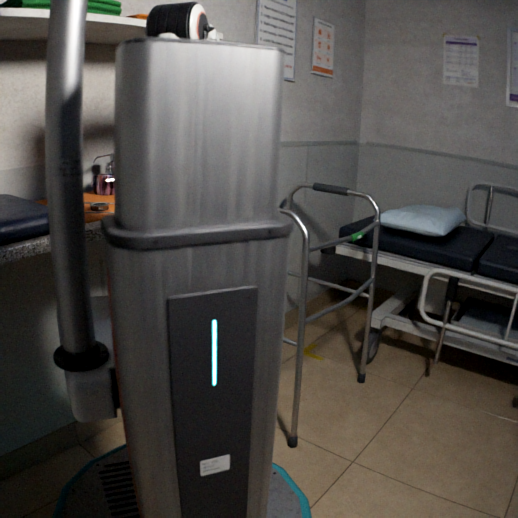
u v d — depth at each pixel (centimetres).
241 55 47.3
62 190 55.5
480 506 121.0
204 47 45.2
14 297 120.0
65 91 51.5
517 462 139.1
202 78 46.3
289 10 185.9
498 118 212.6
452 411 174.7
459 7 206.8
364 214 279.9
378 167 266.3
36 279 125.1
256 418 62.6
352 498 130.8
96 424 154.1
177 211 50.0
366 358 195.1
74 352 63.0
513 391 185.7
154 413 54.9
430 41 224.3
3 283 116.2
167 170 48.0
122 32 105.1
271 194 54.6
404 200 260.8
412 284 250.3
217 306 53.8
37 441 133.6
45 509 115.7
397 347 230.3
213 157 49.8
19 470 128.6
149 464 57.7
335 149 247.8
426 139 242.8
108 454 112.1
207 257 51.5
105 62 124.9
